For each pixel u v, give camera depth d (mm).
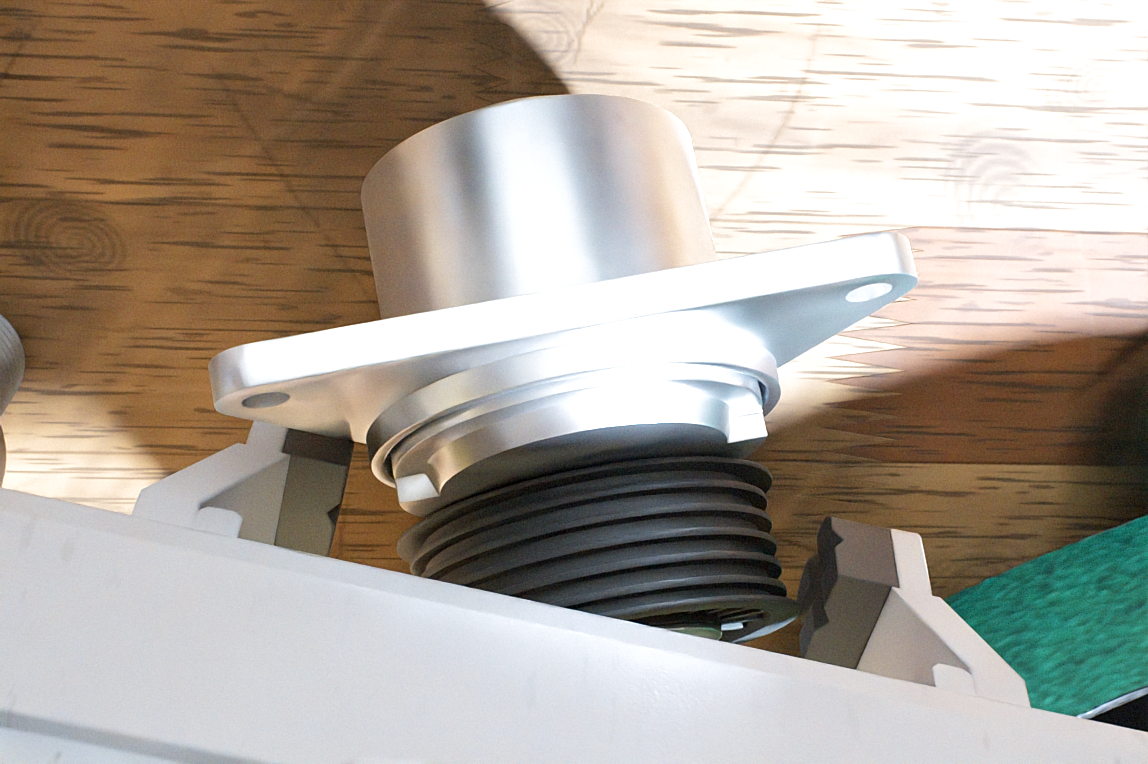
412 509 271
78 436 306
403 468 263
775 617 289
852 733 229
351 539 318
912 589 272
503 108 255
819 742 226
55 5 282
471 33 291
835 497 326
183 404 306
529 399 243
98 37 285
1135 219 314
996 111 305
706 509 271
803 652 281
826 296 243
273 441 262
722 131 301
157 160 292
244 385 234
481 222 252
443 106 294
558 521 268
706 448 270
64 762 197
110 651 208
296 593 223
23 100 287
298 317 304
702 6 293
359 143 295
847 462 324
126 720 200
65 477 309
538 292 238
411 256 258
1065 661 302
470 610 229
